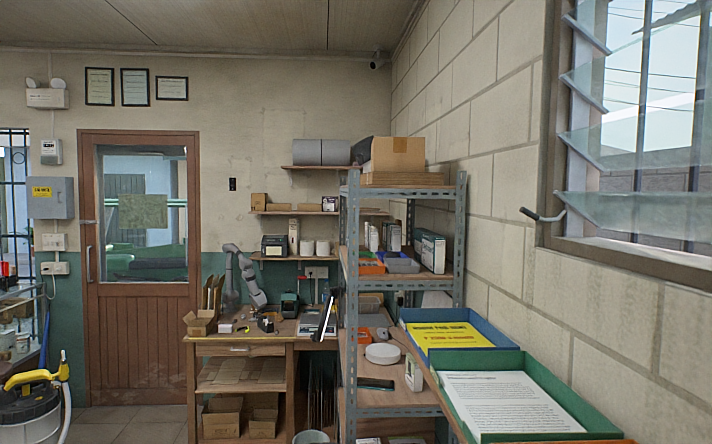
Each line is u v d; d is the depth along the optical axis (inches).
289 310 106.05
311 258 107.42
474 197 51.58
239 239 115.67
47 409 76.53
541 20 36.04
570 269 31.50
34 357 109.49
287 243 109.24
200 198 114.29
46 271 111.78
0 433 73.07
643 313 24.32
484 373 36.07
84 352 115.68
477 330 47.37
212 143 113.38
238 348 91.16
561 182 35.30
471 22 53.08
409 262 61.42
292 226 110.95
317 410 97.59
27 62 109.34
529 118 38.09
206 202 114.45
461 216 53.05
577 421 28.86
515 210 40.55
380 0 82.73
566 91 34.75
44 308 112.98
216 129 113.16
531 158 37.52
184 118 112.50
